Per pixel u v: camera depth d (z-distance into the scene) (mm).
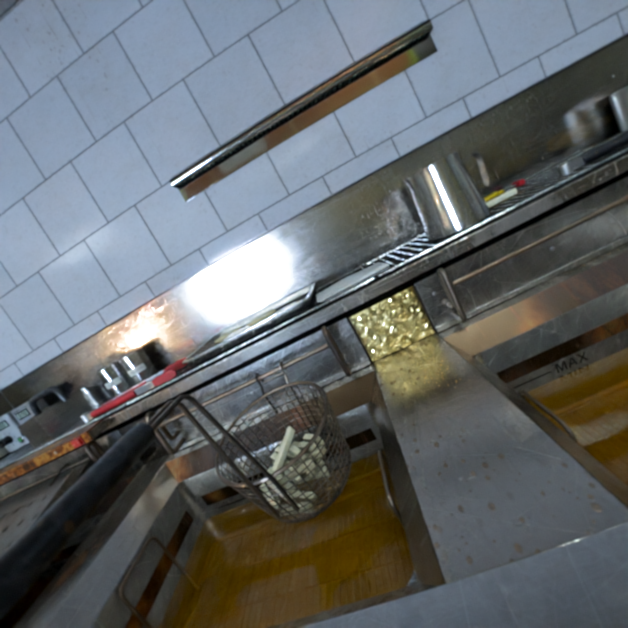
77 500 184
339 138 785
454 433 357
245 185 827
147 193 848
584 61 690
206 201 844
